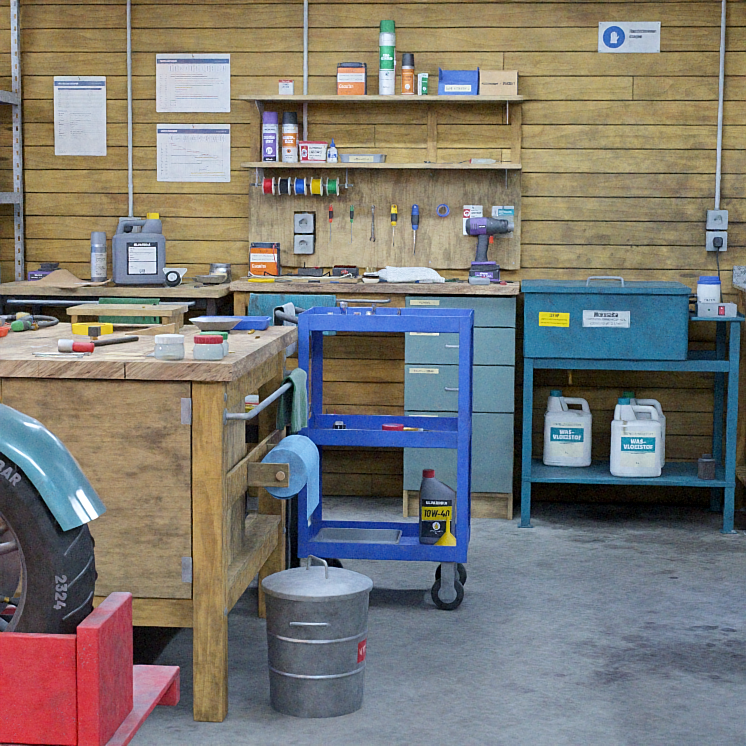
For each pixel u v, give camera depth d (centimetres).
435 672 405.7
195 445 358.8
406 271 605.5
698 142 614.9
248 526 435.8
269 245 619.8
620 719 370.2
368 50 623.6
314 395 492.5
